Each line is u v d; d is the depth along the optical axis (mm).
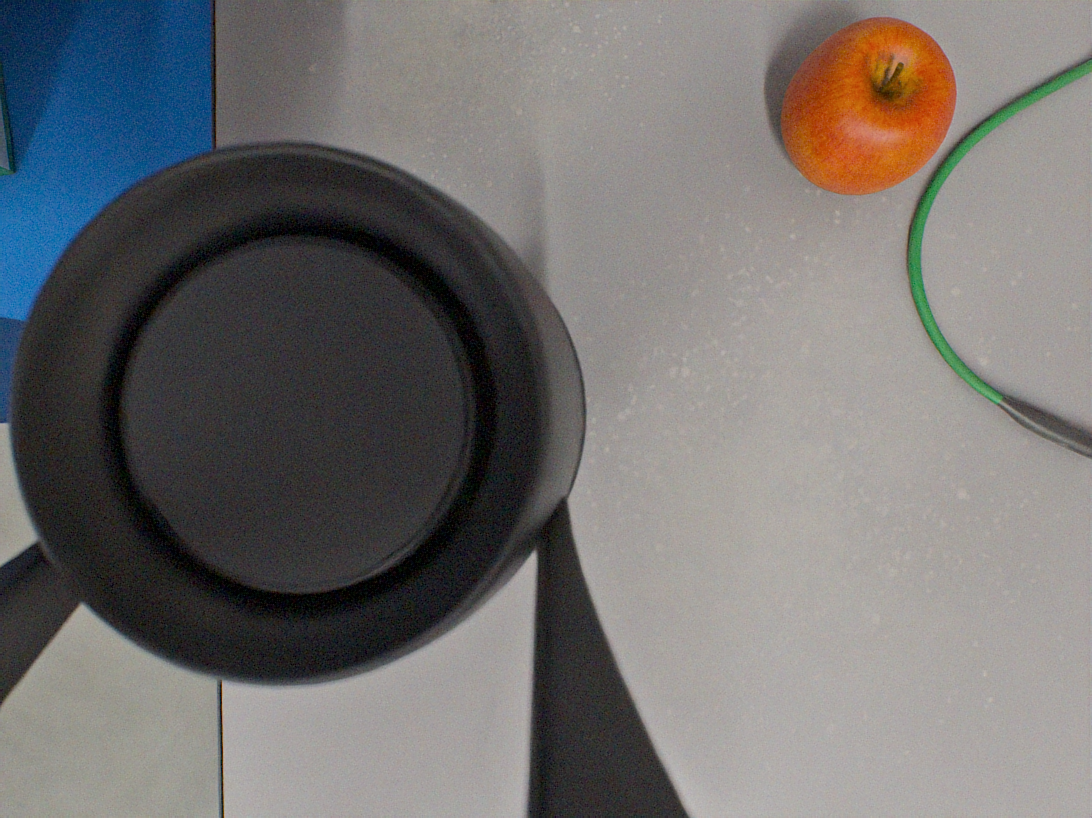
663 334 327
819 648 326
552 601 95
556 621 91
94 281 102
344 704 327
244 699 328
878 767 325
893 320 326
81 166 431
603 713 77
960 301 326
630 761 71
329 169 100
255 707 328
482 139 328
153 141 430
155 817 1229
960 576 325
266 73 329
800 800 325
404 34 329
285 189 104
